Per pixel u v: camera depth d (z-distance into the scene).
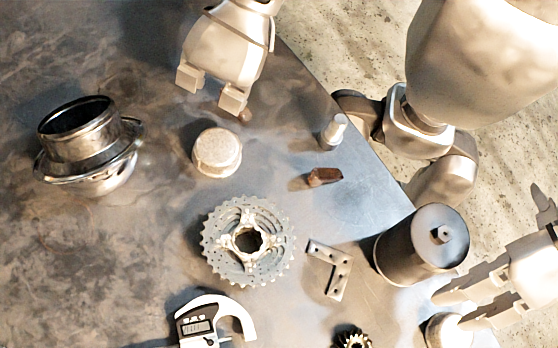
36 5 0.654
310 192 0.637
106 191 0.595
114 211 0.639
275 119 0.642
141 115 0.644
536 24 0.426
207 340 0.606
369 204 0.636
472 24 0.462
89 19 0.651
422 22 0.551
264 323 0.631
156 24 0.650
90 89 0.646
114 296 0.634
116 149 0.559
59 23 0.652
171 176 0.640
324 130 0.620
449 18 0.477
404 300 0.631
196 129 0.642
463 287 0.475
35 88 0.647
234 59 0.482
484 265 0.462
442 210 0.504
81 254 0.637
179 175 0.640
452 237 0.503
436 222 0.504
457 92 0.597
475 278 0.466
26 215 0.640
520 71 0.489
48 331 0.633
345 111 0.835
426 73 0.597
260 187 0.638
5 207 0.640
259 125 0.642
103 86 0.646
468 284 0.471
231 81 0.501
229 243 0.603
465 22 0.466
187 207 0.638
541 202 0.454
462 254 0.502
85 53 0.649
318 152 0.639
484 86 0.551
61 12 0.653
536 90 0.512
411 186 0.993
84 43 0.650
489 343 0.627
